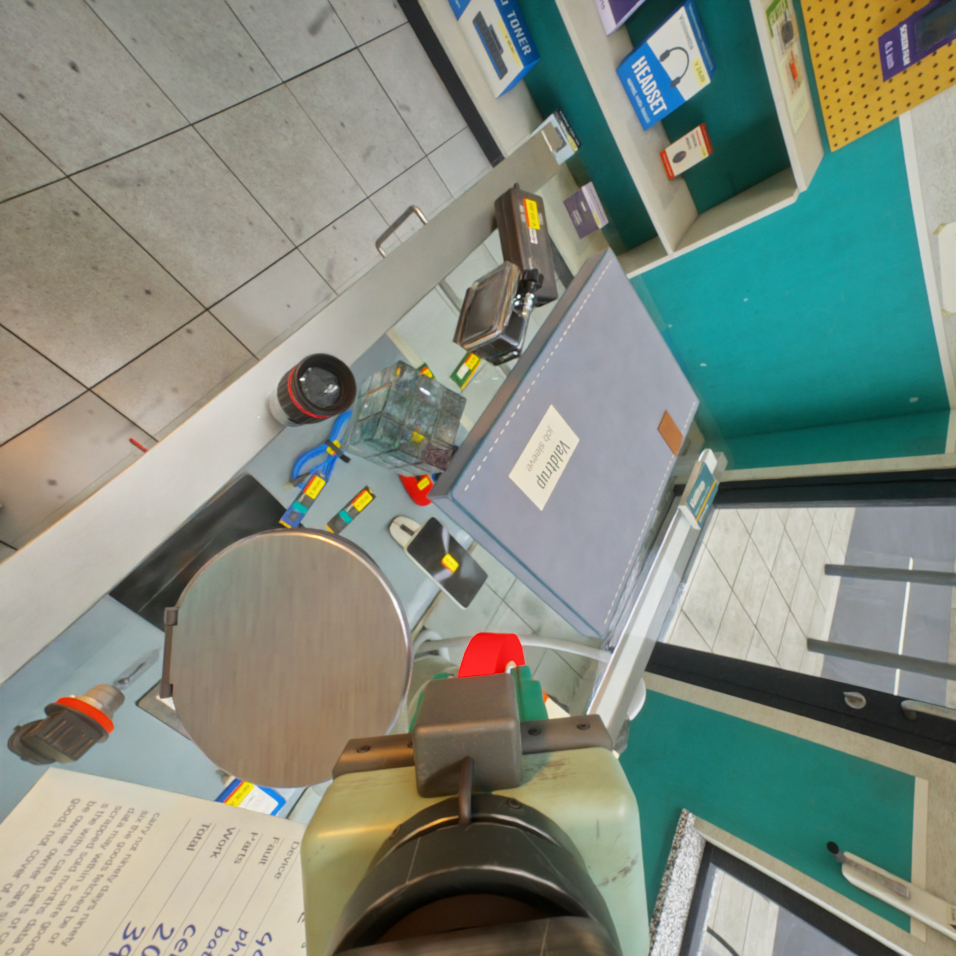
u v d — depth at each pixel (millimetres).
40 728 232
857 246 1571
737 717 1488
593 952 90
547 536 449
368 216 1402
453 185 1608
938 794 1138
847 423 2040
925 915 998
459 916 98
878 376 1840
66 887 257
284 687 254
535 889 102
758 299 1845
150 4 1097
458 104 1622
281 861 320
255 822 311
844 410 2008
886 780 1199
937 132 1320
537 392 448
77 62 1013
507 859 104
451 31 1495
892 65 1228
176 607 272
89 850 262
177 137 1108
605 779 140
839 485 1876
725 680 1610
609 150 1719
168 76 1106
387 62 1466
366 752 166
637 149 1482
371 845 129
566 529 466
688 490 674
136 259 1046
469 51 1538
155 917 279
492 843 107
